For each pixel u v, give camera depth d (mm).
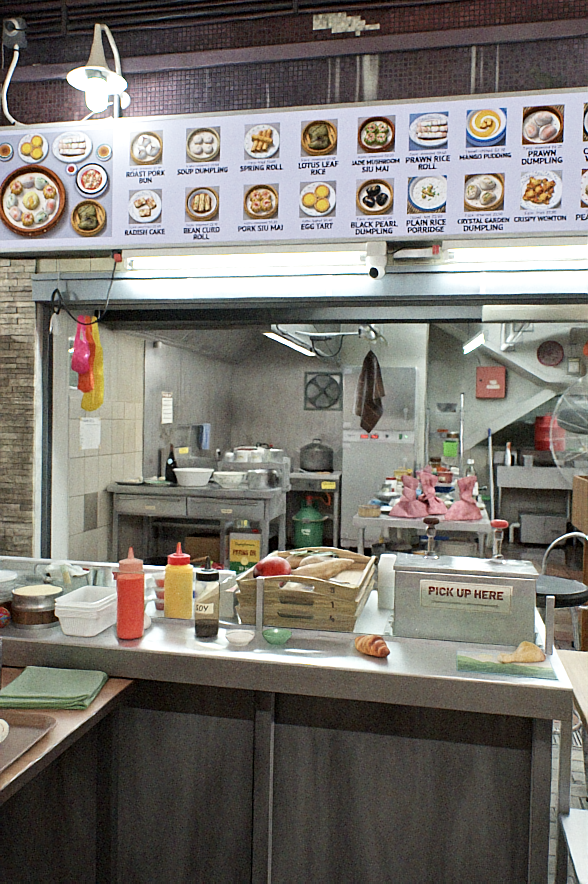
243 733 1892
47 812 2014
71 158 3817
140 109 3878
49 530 4187
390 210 3488
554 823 2612
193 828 1928
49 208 3850
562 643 4752
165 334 5942
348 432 7288
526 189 3360
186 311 4934
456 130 3417
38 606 1884
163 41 3842
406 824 1812
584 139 3304
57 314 3940
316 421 8090
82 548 4999
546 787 1677
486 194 3397
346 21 3645
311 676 1665
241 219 3639
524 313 4328
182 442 6791
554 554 7987
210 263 3715
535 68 3469
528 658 1685
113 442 5417
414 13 3576
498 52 3501
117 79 3633
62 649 1791
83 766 1988
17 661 1817
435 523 1921
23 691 1623
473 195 3409
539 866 1685
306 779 1861
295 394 8130
